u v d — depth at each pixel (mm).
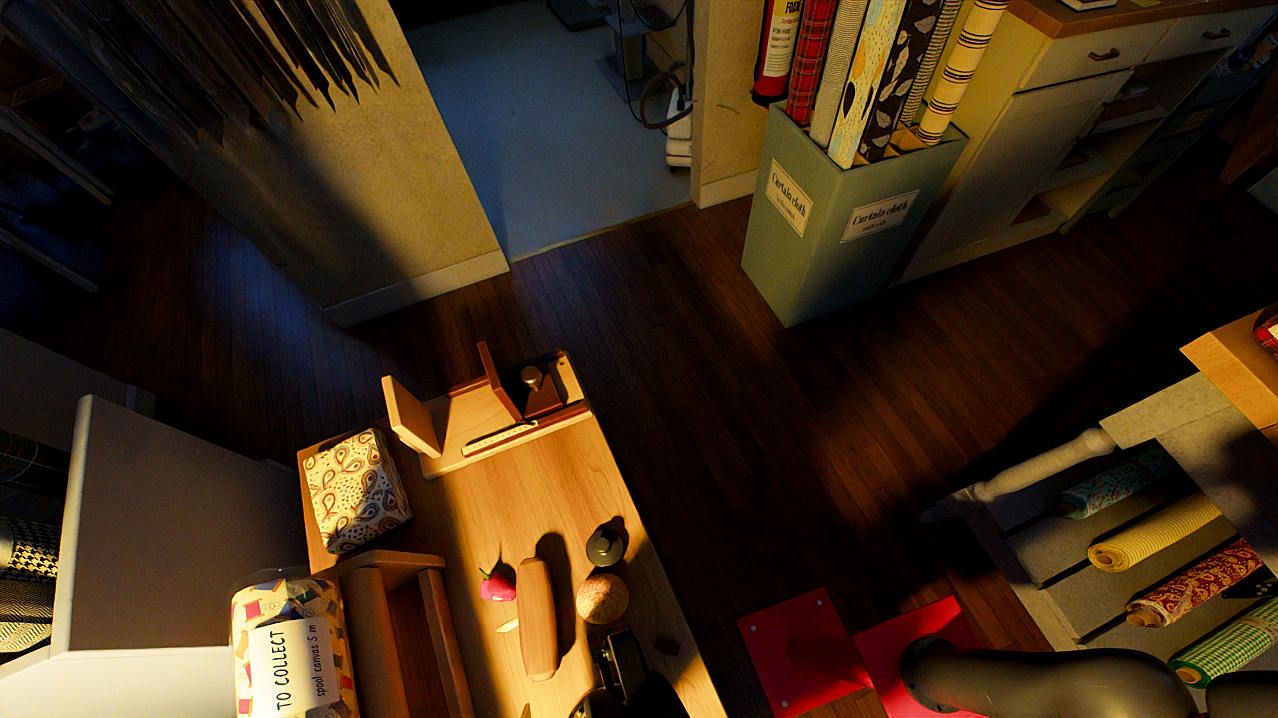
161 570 394
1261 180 1840
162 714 531
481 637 492
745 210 1882
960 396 1511
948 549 1318
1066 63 966
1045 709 380
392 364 1634
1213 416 595
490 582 490
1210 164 1976
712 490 1409
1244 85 1289
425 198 1413
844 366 1568
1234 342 516
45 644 320
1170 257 1742
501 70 2385
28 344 1263
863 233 1299
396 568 459
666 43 2168
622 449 1471
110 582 349
